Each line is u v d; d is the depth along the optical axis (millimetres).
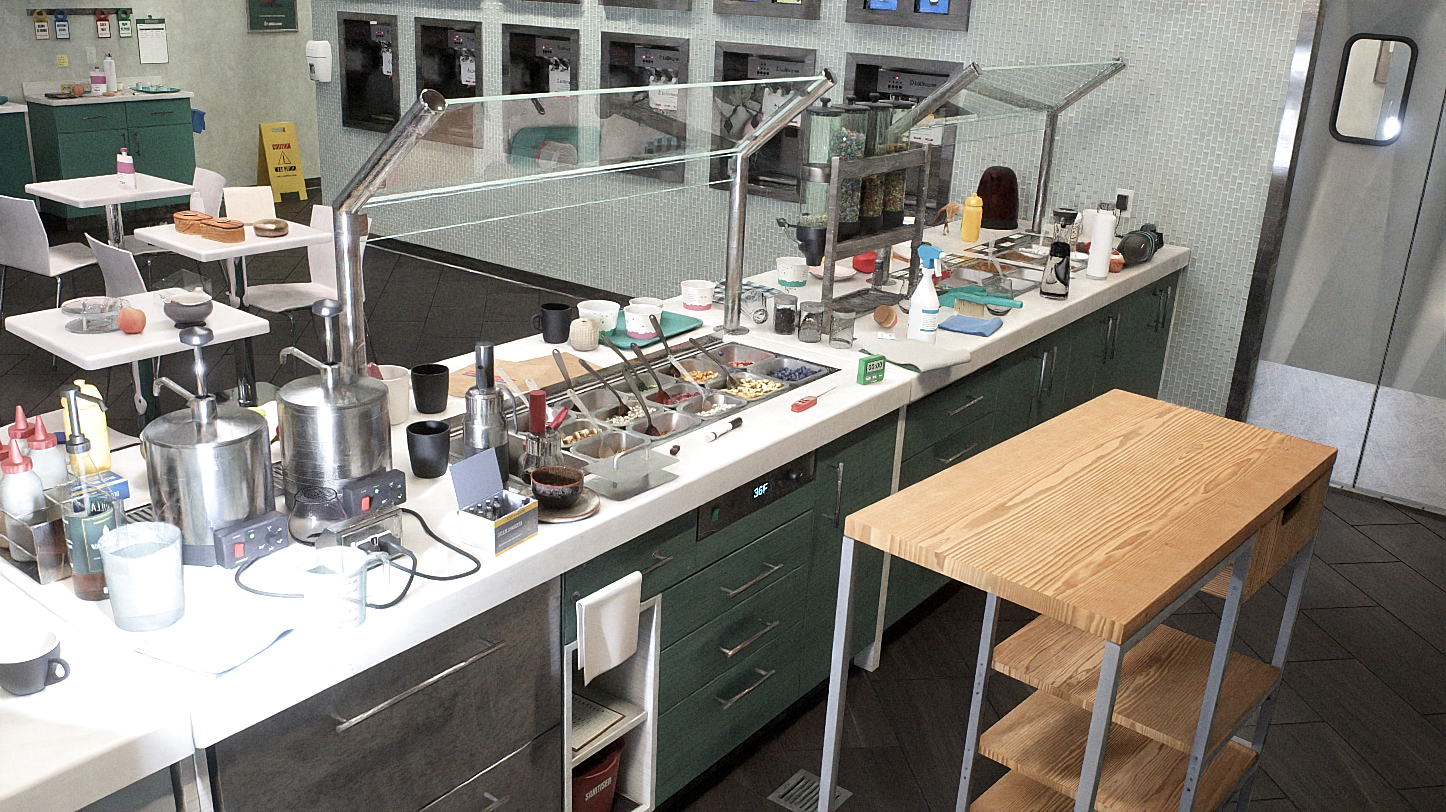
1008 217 5075
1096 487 2196
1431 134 4362
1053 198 5240
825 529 2973
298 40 9704
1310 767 3063
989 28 5218
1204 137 4794
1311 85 4613
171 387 1990
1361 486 4822
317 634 1789
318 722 1807
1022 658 2602
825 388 2988
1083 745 2683
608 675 2603
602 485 2351
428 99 2055
